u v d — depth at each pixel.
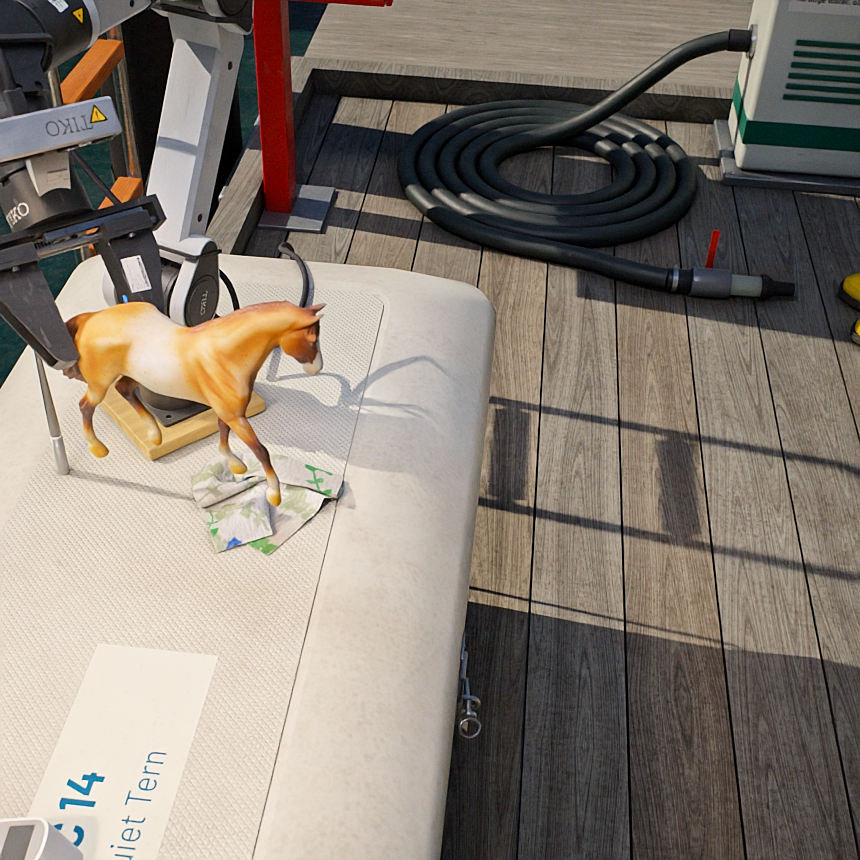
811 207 2.820
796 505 2.023
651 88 3.145
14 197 0.800
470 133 2.972
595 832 1.536
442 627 1.055
